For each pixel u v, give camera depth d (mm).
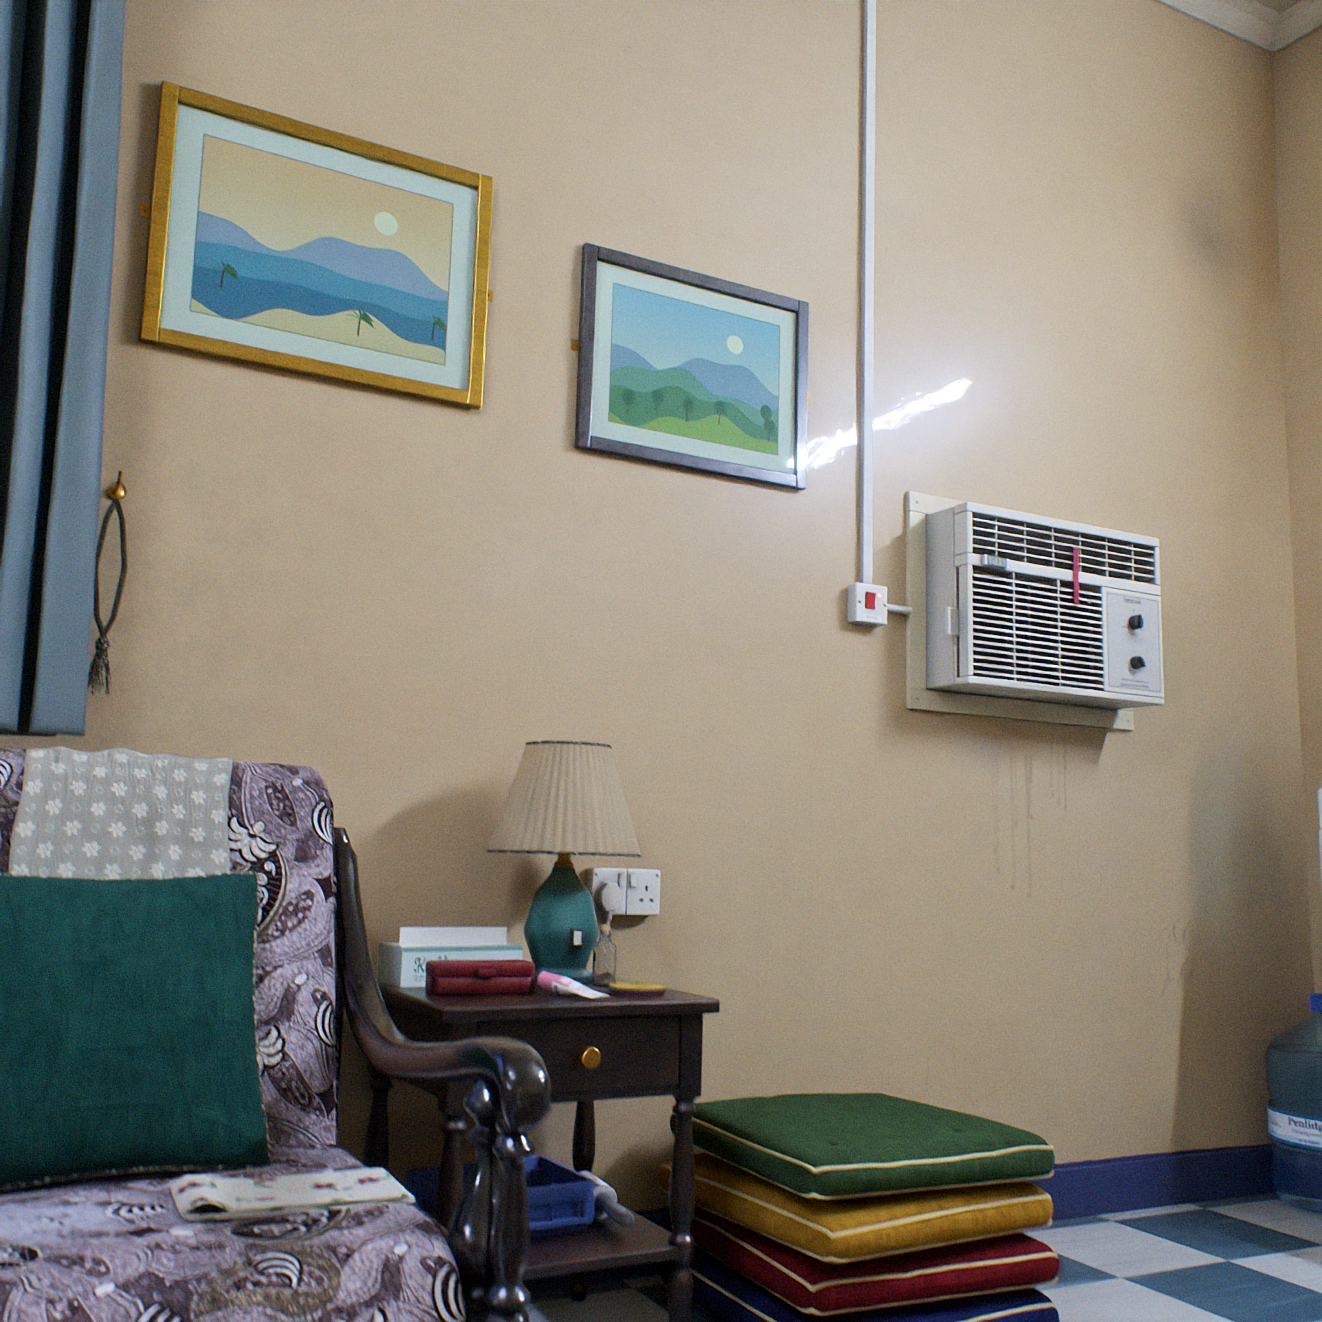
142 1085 1556
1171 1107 3137
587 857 2492
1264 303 3690
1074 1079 3004
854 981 2749
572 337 2617
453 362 2477
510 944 2243
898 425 2997
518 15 2649
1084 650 3028
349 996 1861
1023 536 2941
